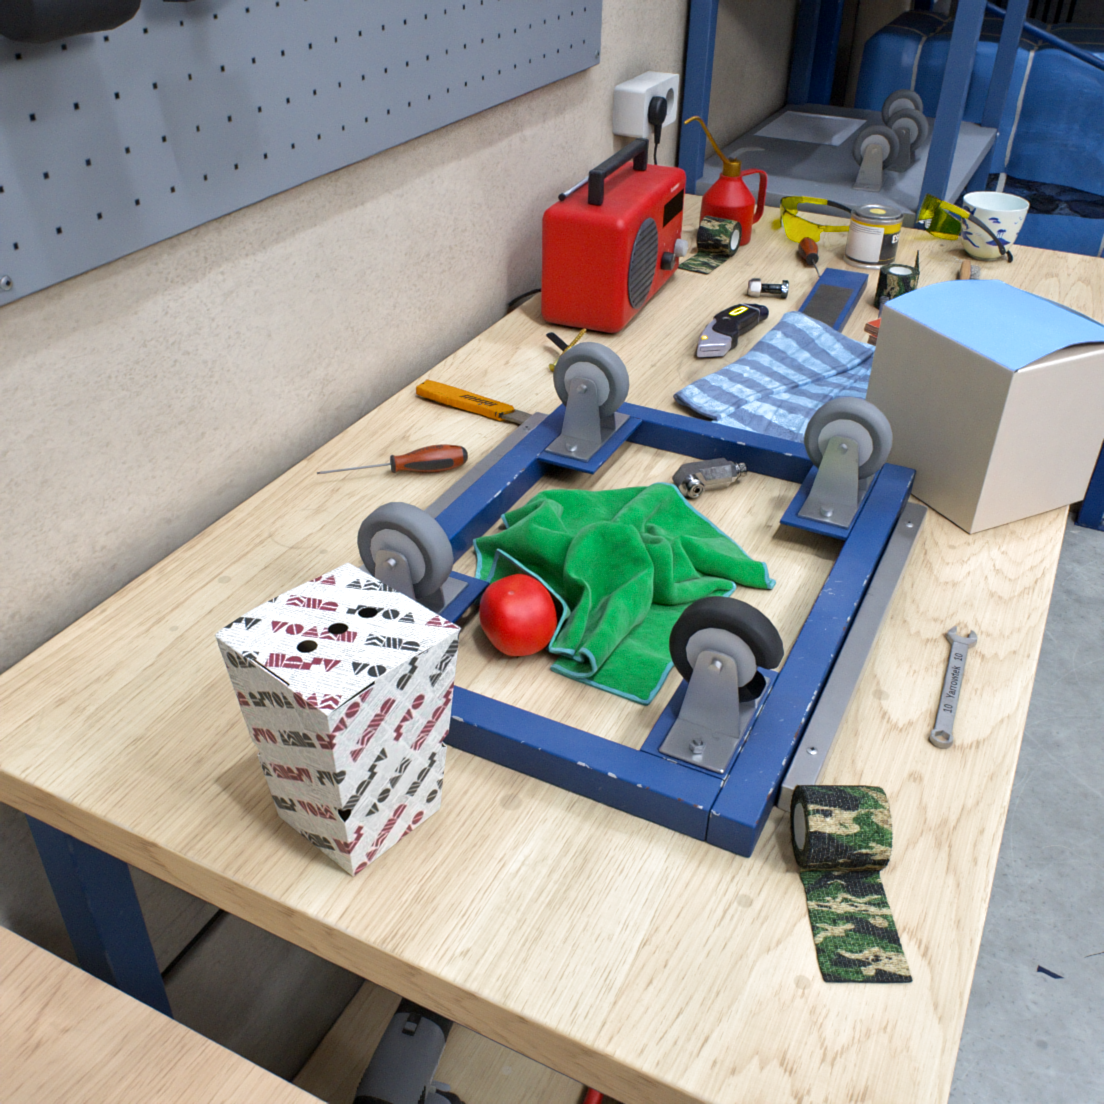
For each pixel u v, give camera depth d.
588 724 0.793
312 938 0.667
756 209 1.706
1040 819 1.912
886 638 0.881
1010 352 0.936
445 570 0.804
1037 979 1.649
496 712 0.759
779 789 0.735
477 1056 1.305
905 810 0.729
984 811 0.729
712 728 0.742
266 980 1.362
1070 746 2.063
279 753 0.655
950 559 0.975
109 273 0.849
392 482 1.072
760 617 0.704
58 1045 0.708
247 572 0.943
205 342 0.965
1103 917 1.744
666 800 0.700
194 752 0.764
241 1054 1.354
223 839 0.701
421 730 0.659
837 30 2.413
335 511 1.026
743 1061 0.581
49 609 0.884
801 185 1.869
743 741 0.739
